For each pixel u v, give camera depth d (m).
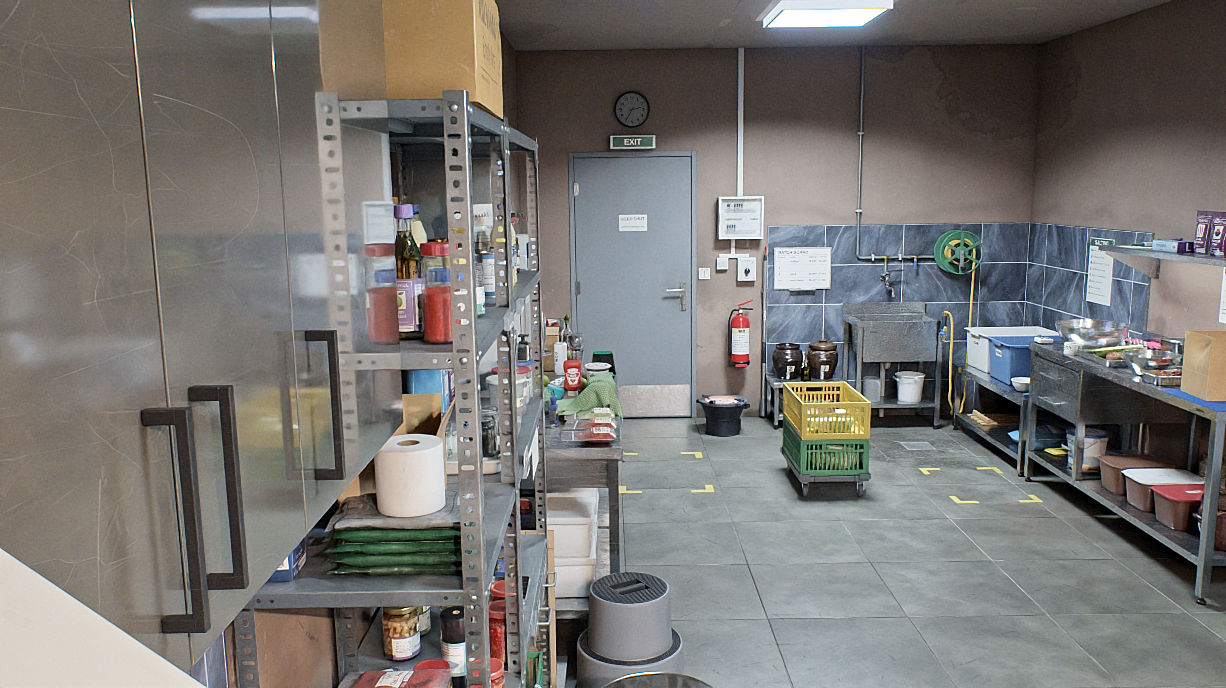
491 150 2.132
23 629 0.417
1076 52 6.641
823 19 5.679
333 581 1.709
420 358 1.596
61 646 0.423
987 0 5.424
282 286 1.009
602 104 7.245
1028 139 7.296
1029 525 5.166
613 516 3.650
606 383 4.123
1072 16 6.000
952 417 7.166
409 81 1.587
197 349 0.800
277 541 0.984
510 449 2.246
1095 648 3.804
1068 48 6.756
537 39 6.635
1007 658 3.735
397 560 1.712
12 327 0.553
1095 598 4.257
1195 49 5.299
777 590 4.387
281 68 1.016
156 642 0.721
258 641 1.842
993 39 6.937
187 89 0.788
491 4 1.834
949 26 6.323
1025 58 7.197
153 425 0.703
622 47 7.079
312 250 1.113
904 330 7.059
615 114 7.222
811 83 7.223
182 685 0.451
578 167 7.324
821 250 7.412
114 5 0.673
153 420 0.702
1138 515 4.720
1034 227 7.313
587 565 3.845
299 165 1.071
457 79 1.589
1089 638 3.888
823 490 5.800
